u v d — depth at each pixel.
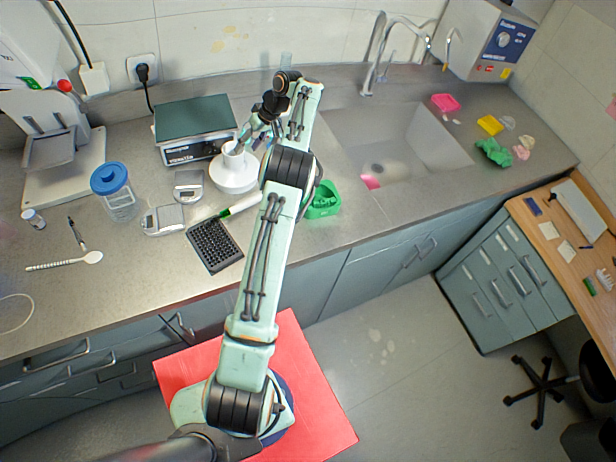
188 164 0.752
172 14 0.623
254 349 0.316
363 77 1.123
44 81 0.403
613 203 1.258
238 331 0.316
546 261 1.069
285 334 0.675
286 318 0.695
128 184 0.673
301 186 0.369
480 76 1.054
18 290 0.466
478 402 1.474
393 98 1.159
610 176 1.238
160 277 0.582
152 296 0.556
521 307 1.245
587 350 1.158
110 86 0.677
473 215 1.167
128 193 0.660
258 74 0.905
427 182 0.937
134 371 0.738
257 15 0.752
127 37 0.603
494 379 1.567
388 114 1.180
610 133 1.175
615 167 1.202
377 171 1.196
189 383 0.561
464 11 0.922
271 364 0.631
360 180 0.869
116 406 1.038
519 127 1.334
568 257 1.082
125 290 0.544
